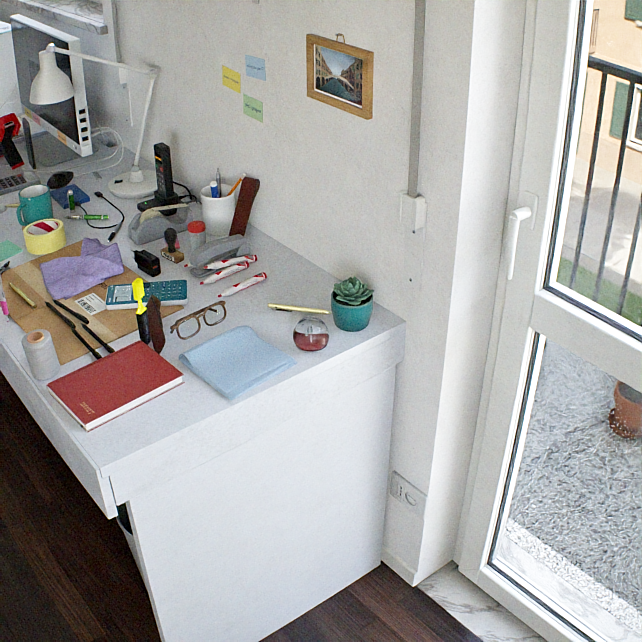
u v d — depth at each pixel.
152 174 2.198
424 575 1.976
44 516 2.149
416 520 1.859
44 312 1.644
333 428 1.626
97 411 1.357
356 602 1.928
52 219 1.910
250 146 1.856
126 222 1.995
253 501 1.565
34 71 2.312
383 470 1.823
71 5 2.533
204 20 1.820
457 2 1.218
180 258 1.819
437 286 1.513
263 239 1.913
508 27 1.266
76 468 1.387
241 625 1.745
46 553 2.035
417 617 1.885
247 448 1.482
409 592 1.951
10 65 2.641
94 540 2.084
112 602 1.910
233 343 1.537
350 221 1.656
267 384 1.456
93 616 1.869
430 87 1.339
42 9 2.544
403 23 1.330
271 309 1.662
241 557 1.624
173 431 1.348
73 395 1.393
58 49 1.923
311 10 1.507
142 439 1.329
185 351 1.500
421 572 1.955
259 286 1.737
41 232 1.914
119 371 1.453
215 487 1.473
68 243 1.907
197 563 1.540
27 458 2.345
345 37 1.460
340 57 1.482
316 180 1.698
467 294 1.523
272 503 1.608
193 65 1.931
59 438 1.411
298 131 1.686
